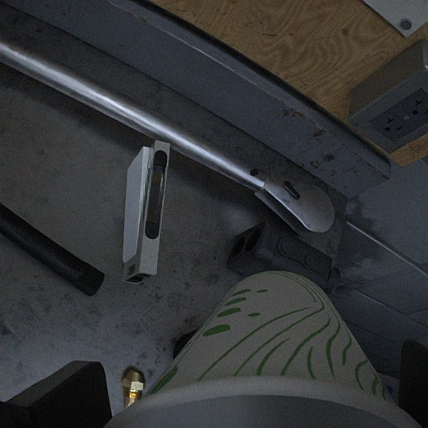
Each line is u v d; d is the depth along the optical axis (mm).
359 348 105
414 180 517
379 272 781
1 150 364
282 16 349
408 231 626
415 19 295
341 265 807
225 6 359
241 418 147
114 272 382
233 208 464
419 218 585
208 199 454
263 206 484
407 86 309
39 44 416
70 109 412
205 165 431
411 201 557
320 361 78
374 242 689
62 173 388
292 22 352
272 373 70
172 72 451
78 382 79
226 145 487
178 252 419
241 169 433
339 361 81
